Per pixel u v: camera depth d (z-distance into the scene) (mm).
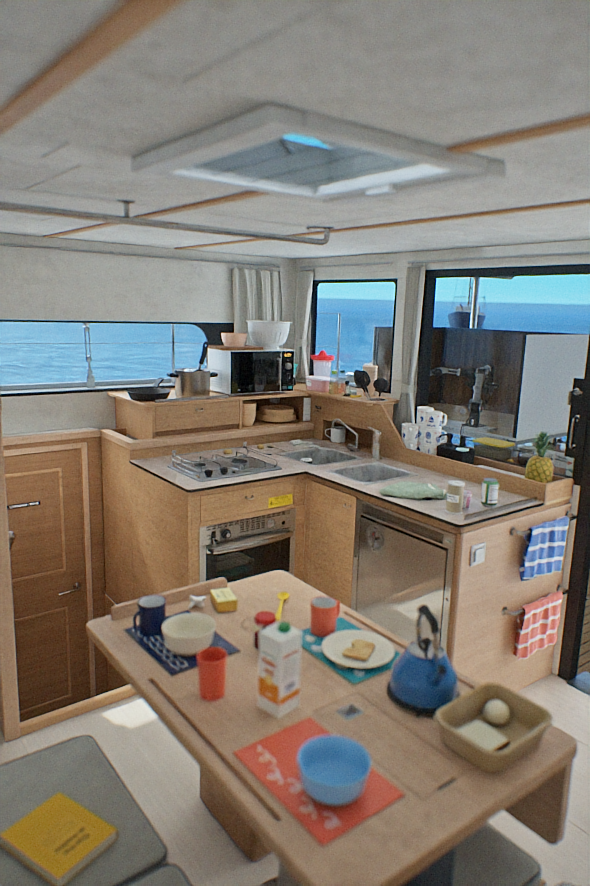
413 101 1018
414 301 3555
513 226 2434
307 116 1082
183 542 2937
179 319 3966
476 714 1530
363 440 3940
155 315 3867
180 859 2031
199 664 1556
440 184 1494
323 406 3961
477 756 1353
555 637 2967
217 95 1019
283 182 1675
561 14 714
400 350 3724
